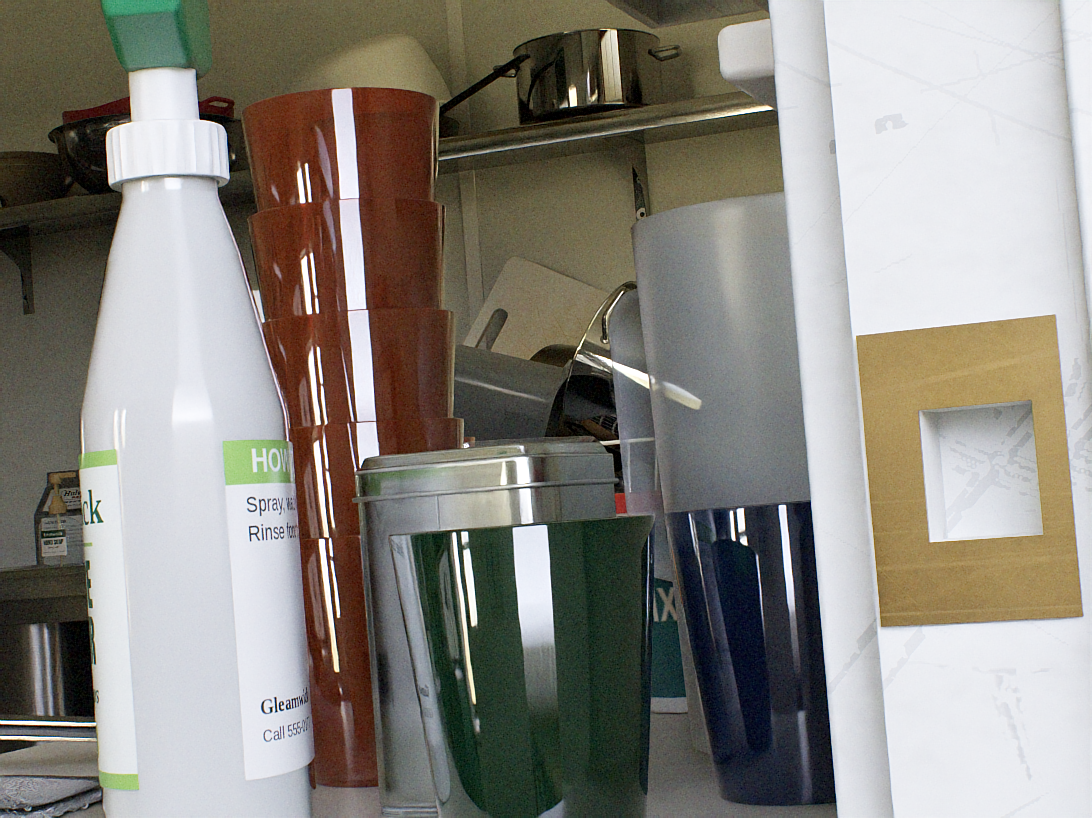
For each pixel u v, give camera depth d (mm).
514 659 648
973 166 386
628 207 3177
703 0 1012
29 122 3614
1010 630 381
